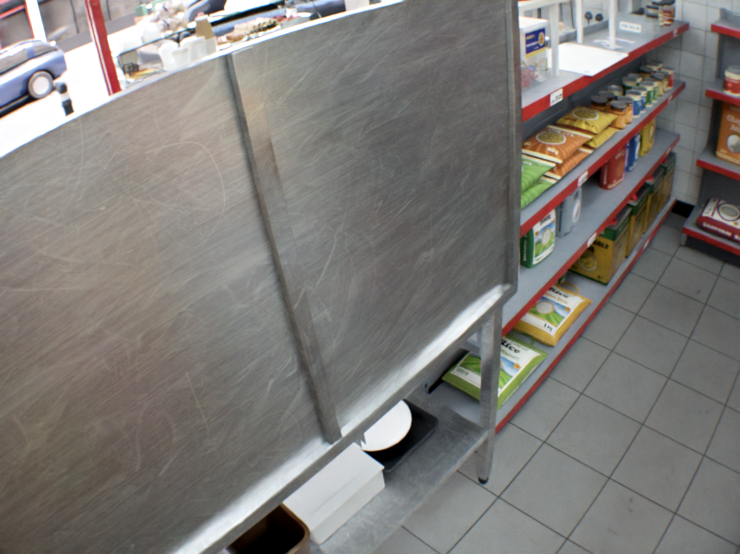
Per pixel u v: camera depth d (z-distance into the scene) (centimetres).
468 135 96.3
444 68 84.8
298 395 87.7
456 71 87.3
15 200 44.9
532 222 156.0
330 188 76.6
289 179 70.7
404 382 108.0
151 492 70.9
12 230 45.6
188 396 70.7
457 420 165.2
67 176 48.5
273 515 131.8
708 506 154.4
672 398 197.0
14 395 50.8
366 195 82.6
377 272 91.2
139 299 60.2
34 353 51.5
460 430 162.0
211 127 59.3
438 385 215.3
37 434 54.3
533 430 198.1
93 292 55.2
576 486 174.7
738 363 203.3
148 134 53.8
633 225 240.3
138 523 70.7
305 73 65.9
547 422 200.0
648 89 215.9
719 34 222.5
